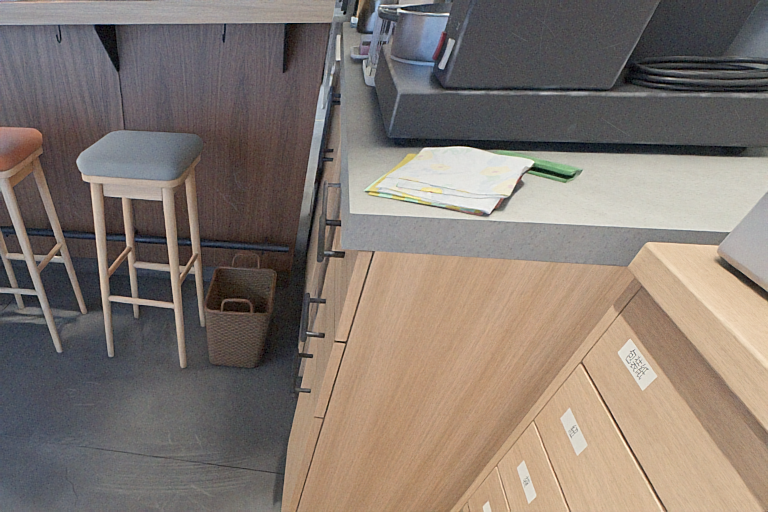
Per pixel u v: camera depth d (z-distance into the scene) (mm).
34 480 1419
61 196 2029
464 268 543
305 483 917
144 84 1659
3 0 1442
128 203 1609
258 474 1414
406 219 515
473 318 588
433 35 700
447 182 541
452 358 638
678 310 408
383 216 518
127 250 1719
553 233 498
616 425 476
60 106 1765
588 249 503
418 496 879
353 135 720
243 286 1827
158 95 1676
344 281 642
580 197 535
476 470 795
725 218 487
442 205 520
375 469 844
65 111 1774
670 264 426
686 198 525
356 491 905
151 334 1931
